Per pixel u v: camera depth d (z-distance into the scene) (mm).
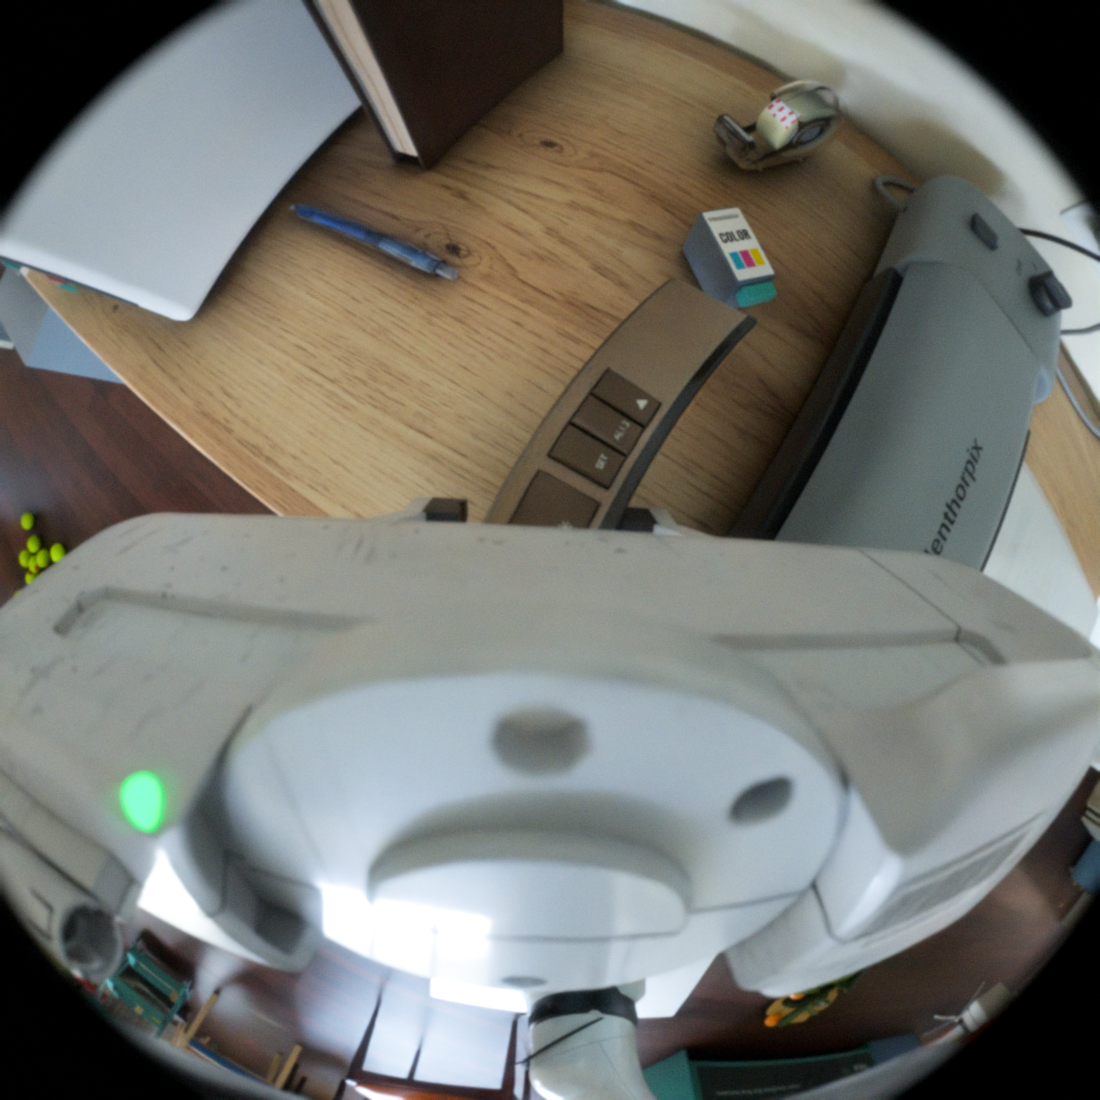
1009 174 137
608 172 227
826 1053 1363
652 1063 1324
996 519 159
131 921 1381
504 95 217
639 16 201
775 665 55
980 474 157
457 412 246
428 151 212
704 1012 1252
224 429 251
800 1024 1286
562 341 241
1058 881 1211
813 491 187
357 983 1277
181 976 1427
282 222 234
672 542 84
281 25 100
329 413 248
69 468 1076
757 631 58
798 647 58
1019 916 1235
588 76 215
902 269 184
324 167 228
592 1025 313
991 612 62
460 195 231
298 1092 1354
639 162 225
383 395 246
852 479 173
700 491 247
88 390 1043
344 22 95
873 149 210
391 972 1253
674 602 64
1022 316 145
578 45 210
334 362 245
